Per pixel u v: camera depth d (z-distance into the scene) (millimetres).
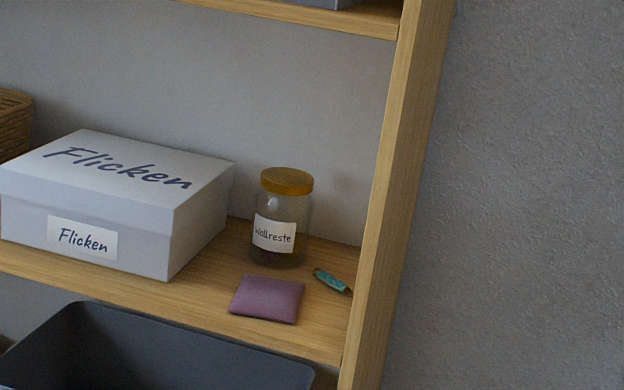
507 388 1167
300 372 1200
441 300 1154
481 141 1066
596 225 1055
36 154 1028
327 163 1111
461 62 1042
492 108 1048
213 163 1085
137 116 1177
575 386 1134
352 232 1132
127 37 1142
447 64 1048
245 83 1110
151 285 951
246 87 1112
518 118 1042
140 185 976
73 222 970
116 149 1086
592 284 1081
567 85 1012
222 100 1129
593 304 1089
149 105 1166
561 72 1009
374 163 1091
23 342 1159
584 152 1031
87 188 947
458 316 1154
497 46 1022
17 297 1354
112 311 1271
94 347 1300
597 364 1114
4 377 1129
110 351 1293
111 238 961
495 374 1165
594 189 1042
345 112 1080
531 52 1012
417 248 1141
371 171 1095
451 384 1192
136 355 1280
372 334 941
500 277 1117
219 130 1145
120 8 1132
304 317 928
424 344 1184
